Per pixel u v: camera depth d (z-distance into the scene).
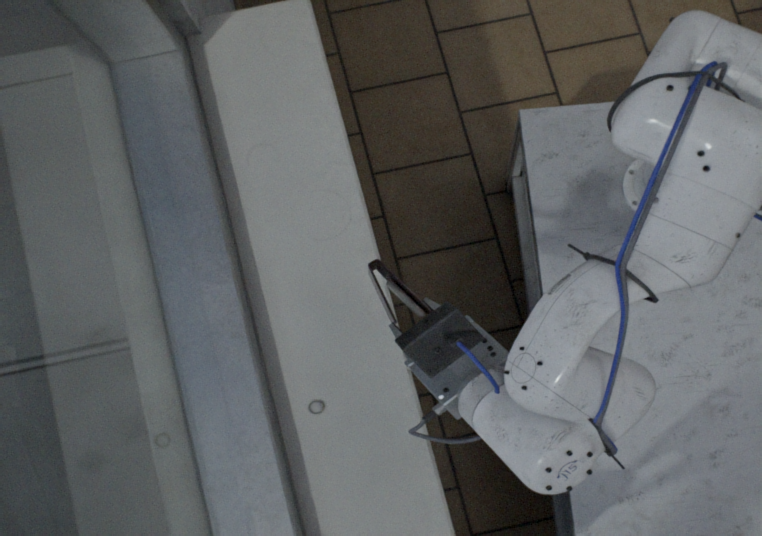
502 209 1.809
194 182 1.207
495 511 1.693
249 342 1.165
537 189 1.392
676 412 1.323
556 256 1.371
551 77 1.864
